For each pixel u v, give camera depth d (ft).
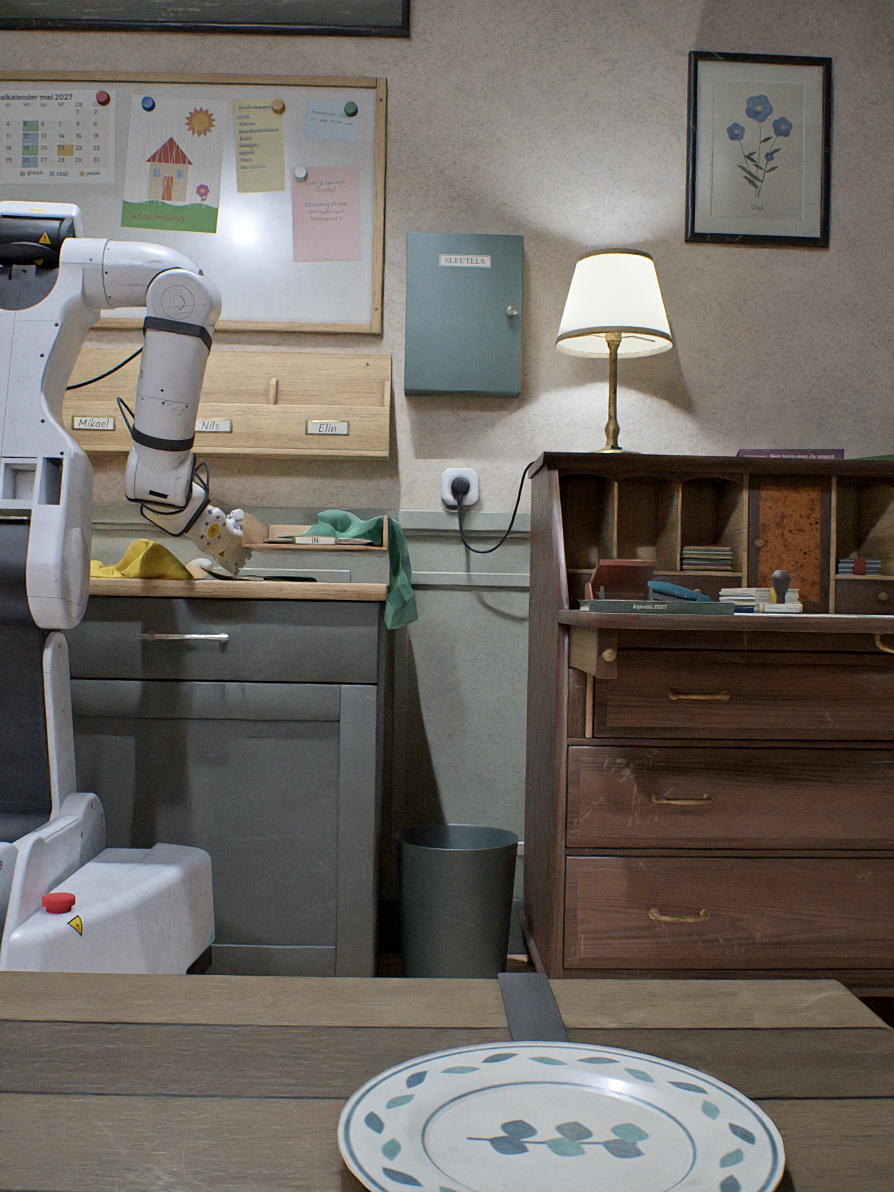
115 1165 1.745
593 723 6.463
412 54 8.166
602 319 7.281
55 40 8.091
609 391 7.612
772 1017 2.448
